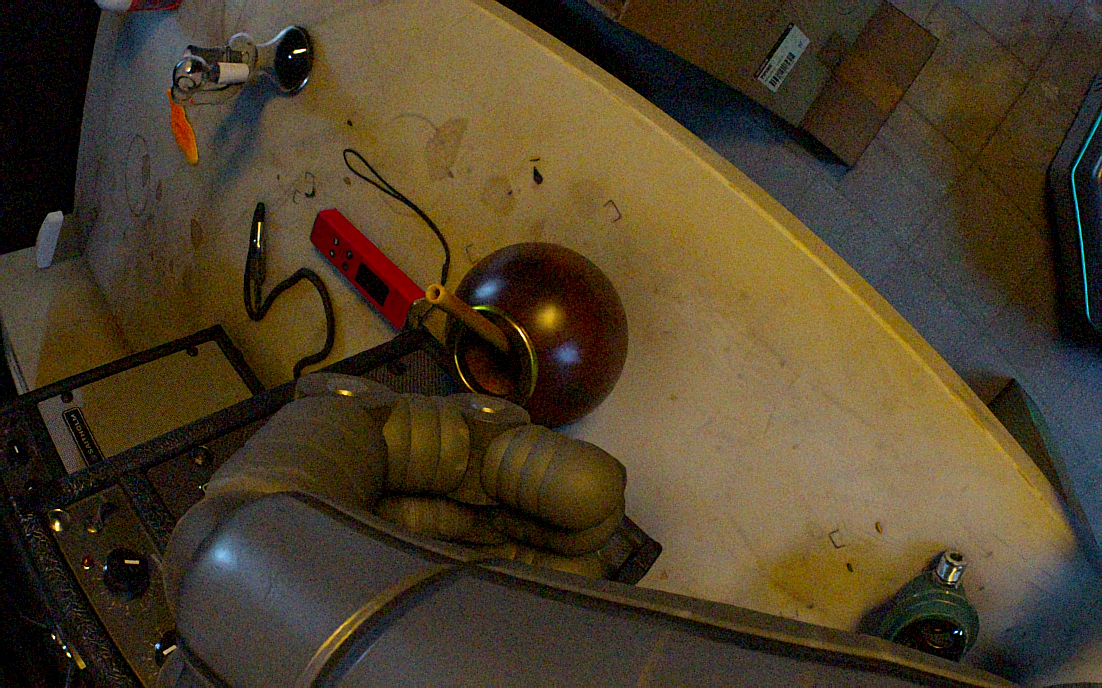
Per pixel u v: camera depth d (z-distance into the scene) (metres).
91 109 0.675
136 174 0.615
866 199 0.912
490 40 0.326
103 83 0.636
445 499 0.095
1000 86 0.722
